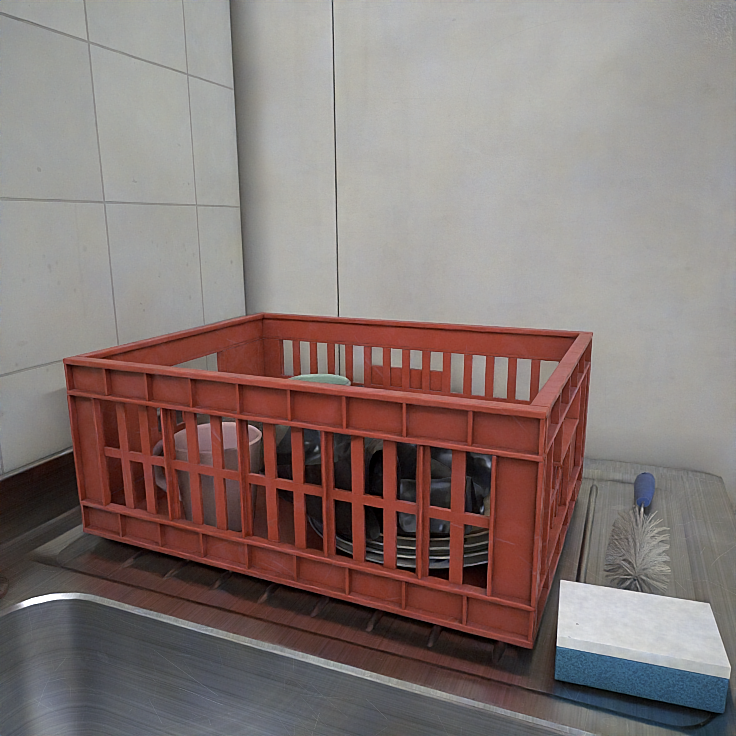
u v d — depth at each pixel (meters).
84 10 0.600
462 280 0.797
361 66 0.788
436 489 0.454
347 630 0.446
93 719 0.497
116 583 0.495
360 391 0.421
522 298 0.773
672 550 0.550
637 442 0.757
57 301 0.597
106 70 0.630
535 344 0.656
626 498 0.654
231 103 0.827
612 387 0.755
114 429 0.580
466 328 0.680
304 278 0.881
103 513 0.560
